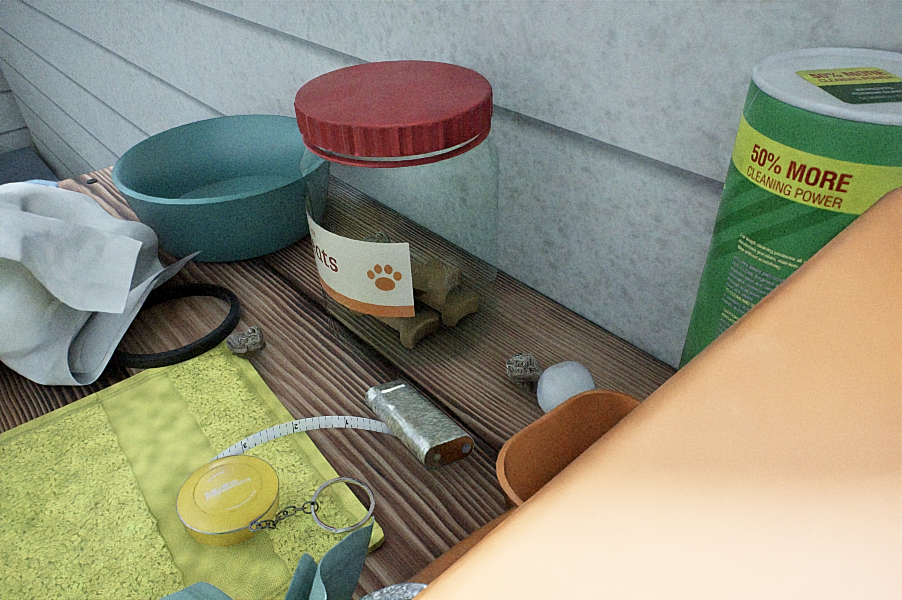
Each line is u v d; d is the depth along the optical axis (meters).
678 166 0.295
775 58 0.212
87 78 1.099
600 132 0.321
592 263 0.365
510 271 0.426
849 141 0.173
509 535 0.067
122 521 0.275
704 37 0.261
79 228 0.340
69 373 0.333
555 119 0.340
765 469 0.072
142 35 0.787
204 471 0.273
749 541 0.065
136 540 0.267
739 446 0.075
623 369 0.348
